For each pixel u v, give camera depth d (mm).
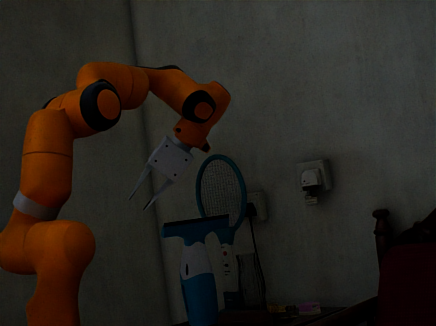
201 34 2625
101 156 2709
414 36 2022
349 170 2209
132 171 2800
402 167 2077
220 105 2008
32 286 2432
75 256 1439
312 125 2299
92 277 2607
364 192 2174
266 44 2412
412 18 2022
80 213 2610
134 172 2807
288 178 2380
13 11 2521
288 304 2408
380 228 2062
